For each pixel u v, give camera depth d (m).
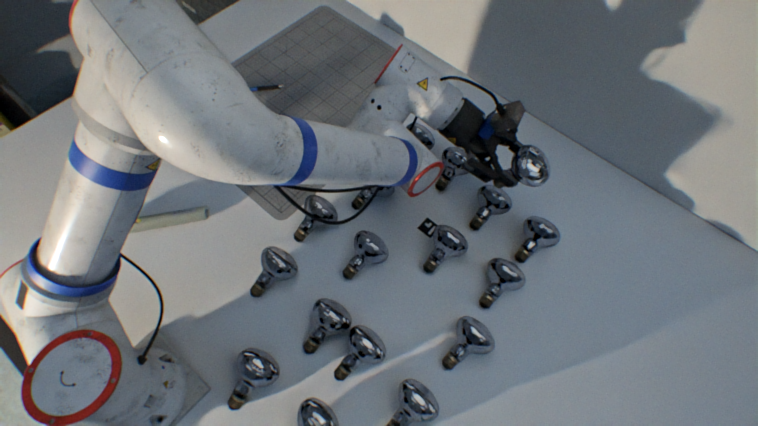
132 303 0.806
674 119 0.860
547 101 1.031
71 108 1.020
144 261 0.847
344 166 0.514
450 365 0.759
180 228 0.885
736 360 0.815
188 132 0.369
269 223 0.901
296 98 1.070
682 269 0.901
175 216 0.865
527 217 0.942
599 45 0.862
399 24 1.187
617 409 0.761
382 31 1.210
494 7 0.960
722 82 0.763
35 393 0.523
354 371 0.768
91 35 0.404
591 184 0.993
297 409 0.734
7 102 1.799
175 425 0.713
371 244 0.807
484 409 0.749
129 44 0.382
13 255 0.839
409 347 0.793
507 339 0.810
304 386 0.752
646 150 0.945
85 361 0.544
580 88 0.951
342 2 1.262
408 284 0.852
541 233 0.850
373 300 0.833
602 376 0.787
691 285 0.884
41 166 0.939
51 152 0.957
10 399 1.448
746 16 0.681
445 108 0.703
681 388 0.784
